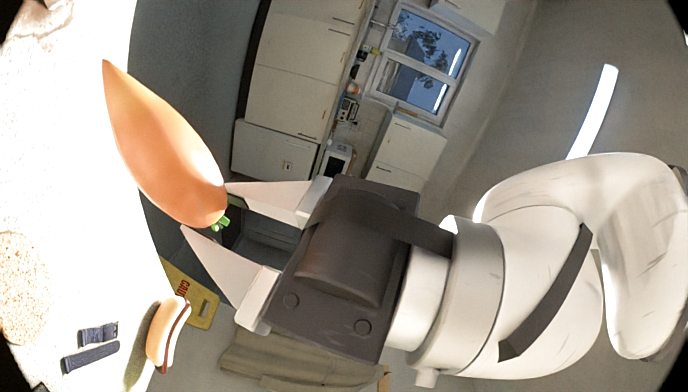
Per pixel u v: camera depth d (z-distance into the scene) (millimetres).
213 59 1196
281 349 1066
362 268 74
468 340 61
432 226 88
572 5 860
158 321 235
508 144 1847
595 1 564
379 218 86
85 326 94
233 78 1581
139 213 206
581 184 77
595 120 822
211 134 1574
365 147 2538
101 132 120
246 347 1011
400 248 94
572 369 535
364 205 89
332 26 1435
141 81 679
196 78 1110
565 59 1113
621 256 51
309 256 81
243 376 873
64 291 75
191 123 1247
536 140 1477
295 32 1464
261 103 1775
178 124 76
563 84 1170
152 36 611
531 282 62
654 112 330
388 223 85
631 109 528
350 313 76
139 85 56
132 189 186
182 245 1511
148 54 645
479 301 63
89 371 72
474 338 60
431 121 2421
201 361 878
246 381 897
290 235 3333
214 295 981
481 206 127
